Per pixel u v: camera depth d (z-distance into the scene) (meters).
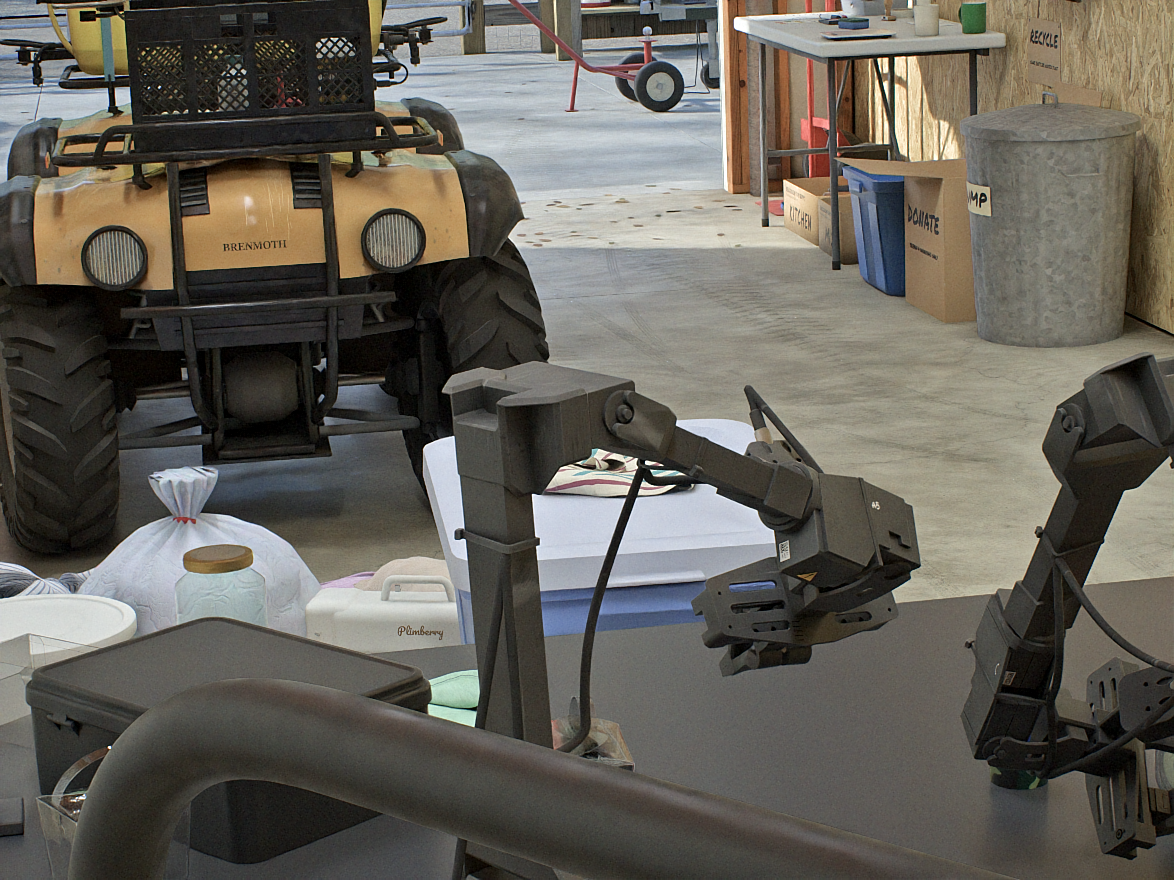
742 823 0.656
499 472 1.547
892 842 2.156
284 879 2.132
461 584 2.963
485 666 1.565
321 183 5.447
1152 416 1.794
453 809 0.714
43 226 5.494
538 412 1.541
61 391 5.499
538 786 0.696
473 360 5.640
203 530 4.233
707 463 1.652
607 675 2.596
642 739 2.415
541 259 9.306
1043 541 1.912
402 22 19.889
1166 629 2.666
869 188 8.284
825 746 2.379
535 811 0.694
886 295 8.383
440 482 3.279
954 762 2.327
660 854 0.665
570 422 1.536
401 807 0.730
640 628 2.739
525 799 0.697
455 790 0.713
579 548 2.963
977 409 6.803
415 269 5.888
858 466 6.280
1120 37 7.782
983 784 2.273
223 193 5.451
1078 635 2.659
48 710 2.294
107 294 6.131
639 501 3.190
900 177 8.632
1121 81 7.801
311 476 6.398
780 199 10.453
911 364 7.366
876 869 0.627
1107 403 1.793
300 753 0.754
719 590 1.847
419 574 4.439
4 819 2.251
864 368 7.340
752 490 1.681
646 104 13.495
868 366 7.363
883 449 6.431
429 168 5.731
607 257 9.291
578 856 0.685
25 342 5.505
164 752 0.798
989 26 8.938
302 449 5.723
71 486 5.560
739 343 7.743
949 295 7.897
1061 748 2.018
